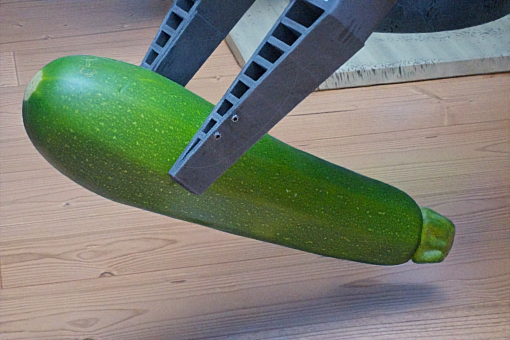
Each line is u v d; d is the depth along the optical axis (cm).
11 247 71.9
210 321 64.8
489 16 96.1
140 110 54.4
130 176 54.9
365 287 67.2
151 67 59.6
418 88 89.6
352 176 61.8
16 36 100.7
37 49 98.1
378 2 53.8
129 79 54.8
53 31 101.4
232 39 95.4
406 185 77.0
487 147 81.2
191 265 69.7
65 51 97.6
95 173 54.8
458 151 80.8
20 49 98.2
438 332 63.4
